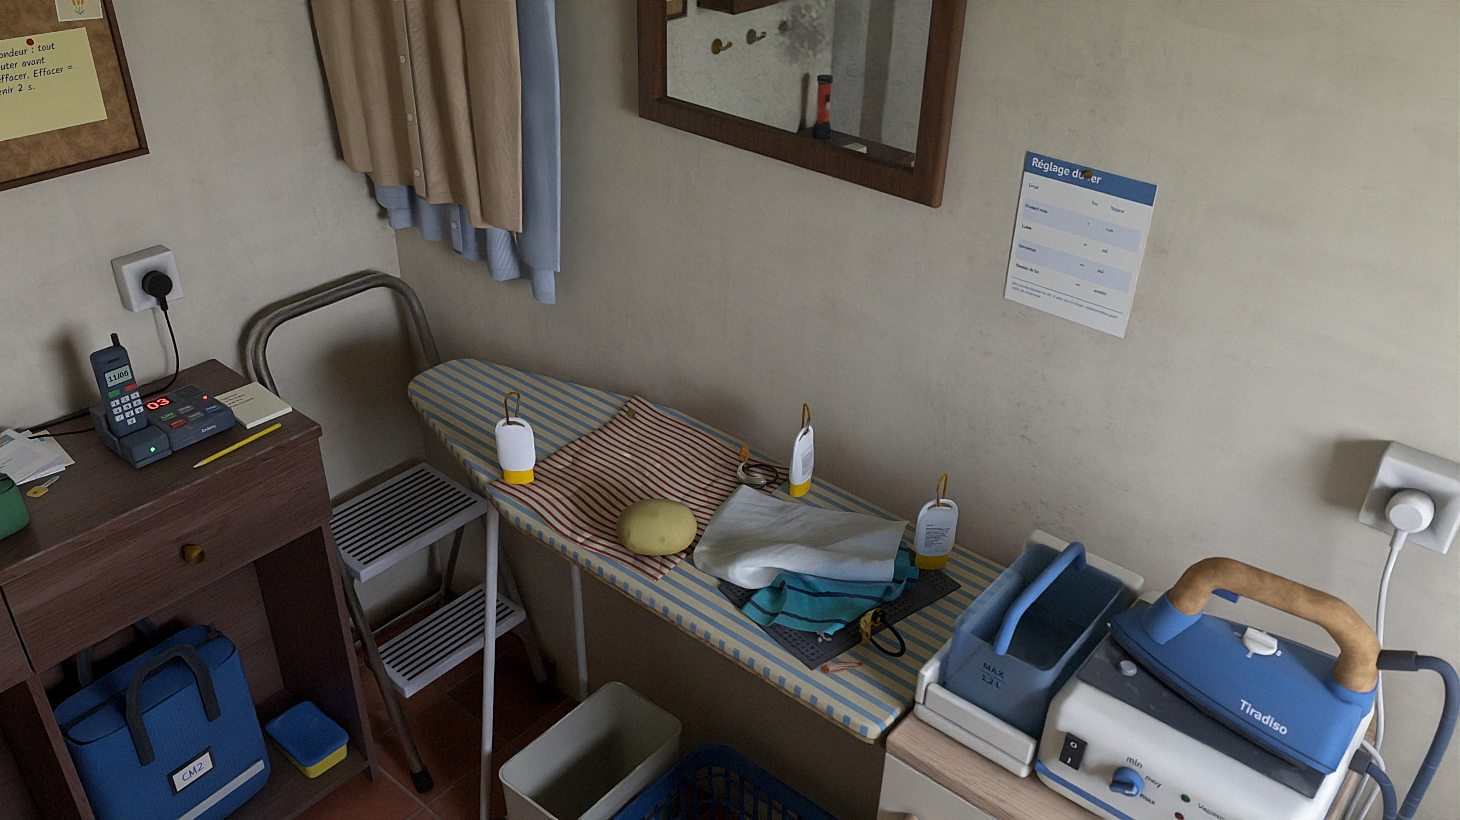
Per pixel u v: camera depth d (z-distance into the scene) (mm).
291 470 1826
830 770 1986
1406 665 988
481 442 1685
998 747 1184
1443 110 1026
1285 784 1034
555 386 1823
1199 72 1146
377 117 1892
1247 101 1128
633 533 1441
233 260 1965
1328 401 1192
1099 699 1118
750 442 1786
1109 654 1164
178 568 1731
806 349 1634
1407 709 1269
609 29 1634
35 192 1687
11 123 1617
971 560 1488
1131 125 1210
